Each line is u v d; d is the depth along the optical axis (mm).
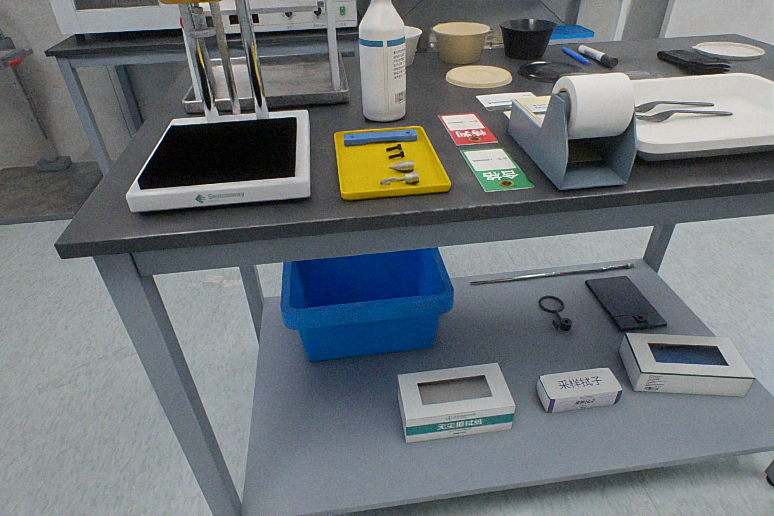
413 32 1053
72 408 1389
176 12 1879
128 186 619
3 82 2391
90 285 1843
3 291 1827
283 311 1097
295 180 556
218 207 570
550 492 1157
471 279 1492
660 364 1120
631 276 1484
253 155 584
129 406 1389
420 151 675
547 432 1060
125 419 1354
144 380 1465
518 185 592
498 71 965
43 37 2303
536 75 931
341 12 1897
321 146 705
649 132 703
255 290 1382
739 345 1516
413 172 591
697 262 1860
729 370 1101
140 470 1230
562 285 1458
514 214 571
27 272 1920
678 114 757
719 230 2032
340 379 1192
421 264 1362
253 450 1043
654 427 1063
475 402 1031
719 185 586
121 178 638
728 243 1955
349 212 553
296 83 943
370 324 1170
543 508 1128
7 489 1199
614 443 1034
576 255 1916
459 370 1102
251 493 967
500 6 2489
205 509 1146
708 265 1844
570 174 601
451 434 1051
